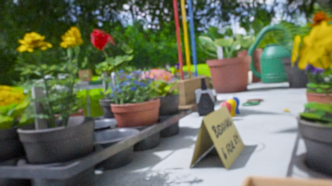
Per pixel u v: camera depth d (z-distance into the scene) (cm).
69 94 40.5
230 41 133.0
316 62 32.3
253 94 126.8
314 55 26.8
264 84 165.4
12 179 44.2
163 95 68.3
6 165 43.5
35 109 42.6
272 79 163.0
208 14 569.2
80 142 40.4
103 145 47.8
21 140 40.3
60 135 38.6
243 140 58.1
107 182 43.8
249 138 59.2
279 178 19.0
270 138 57.8
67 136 38.9
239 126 70.2
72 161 38.8
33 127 44.6
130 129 54.9
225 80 136.9
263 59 165.6
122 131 55.6
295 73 128.4
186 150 55.2
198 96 87.1
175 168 46.3
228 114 53.7
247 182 18.9
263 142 55.6
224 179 40.3
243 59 135.2
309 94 46.1
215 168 44.6
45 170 37.1
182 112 67.8
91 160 39.7
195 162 47.6
